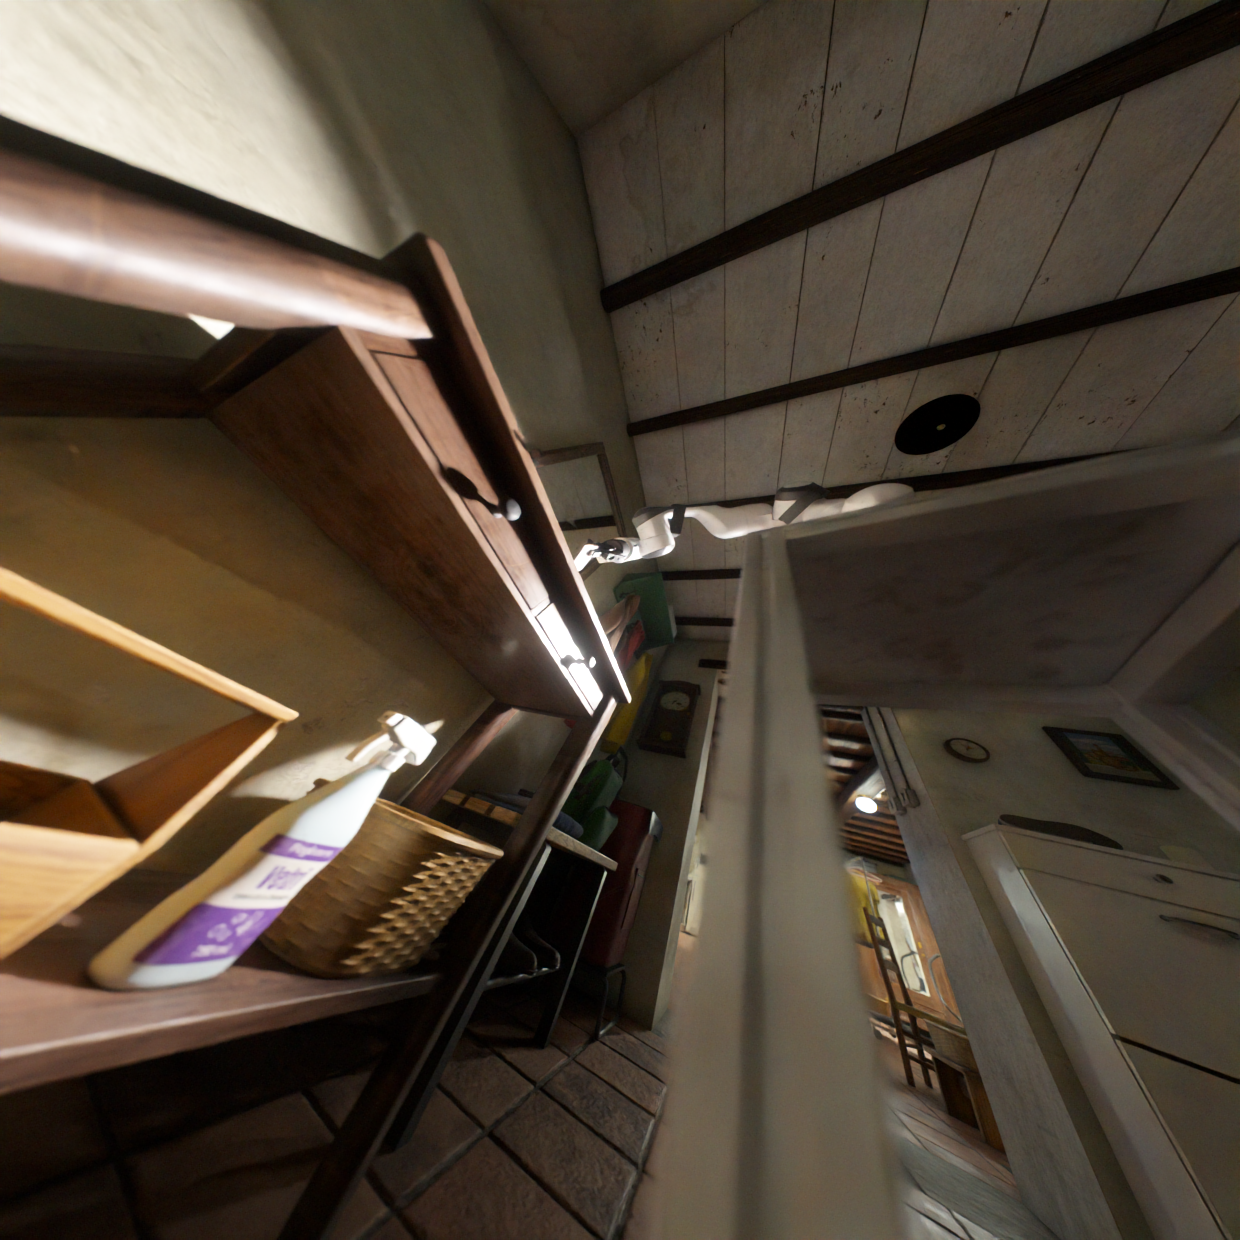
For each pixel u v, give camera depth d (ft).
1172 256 2.892
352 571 1.763
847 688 1.593
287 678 1.544
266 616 1.461
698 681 7.493
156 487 1.171
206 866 1.347
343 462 1.139
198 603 1.278
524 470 1.288
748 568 0.933
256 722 0.996
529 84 2.722
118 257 0.497
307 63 1.464
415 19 1.870
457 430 1.114
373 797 1.088
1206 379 3.322
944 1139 3.445
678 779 5.457
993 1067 3.148
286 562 1.511
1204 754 0.951
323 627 1.660
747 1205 0.176
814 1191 0.172
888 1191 0.166
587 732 2.207
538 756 3.523
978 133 2.651
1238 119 2.424
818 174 3.119
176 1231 0.828
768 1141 0.198
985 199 2.957
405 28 1.824
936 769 4.795
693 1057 0.223
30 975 0.607
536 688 2.200
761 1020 0.238
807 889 0.279
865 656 1.473
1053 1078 2.587
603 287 4.159
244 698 0.911
